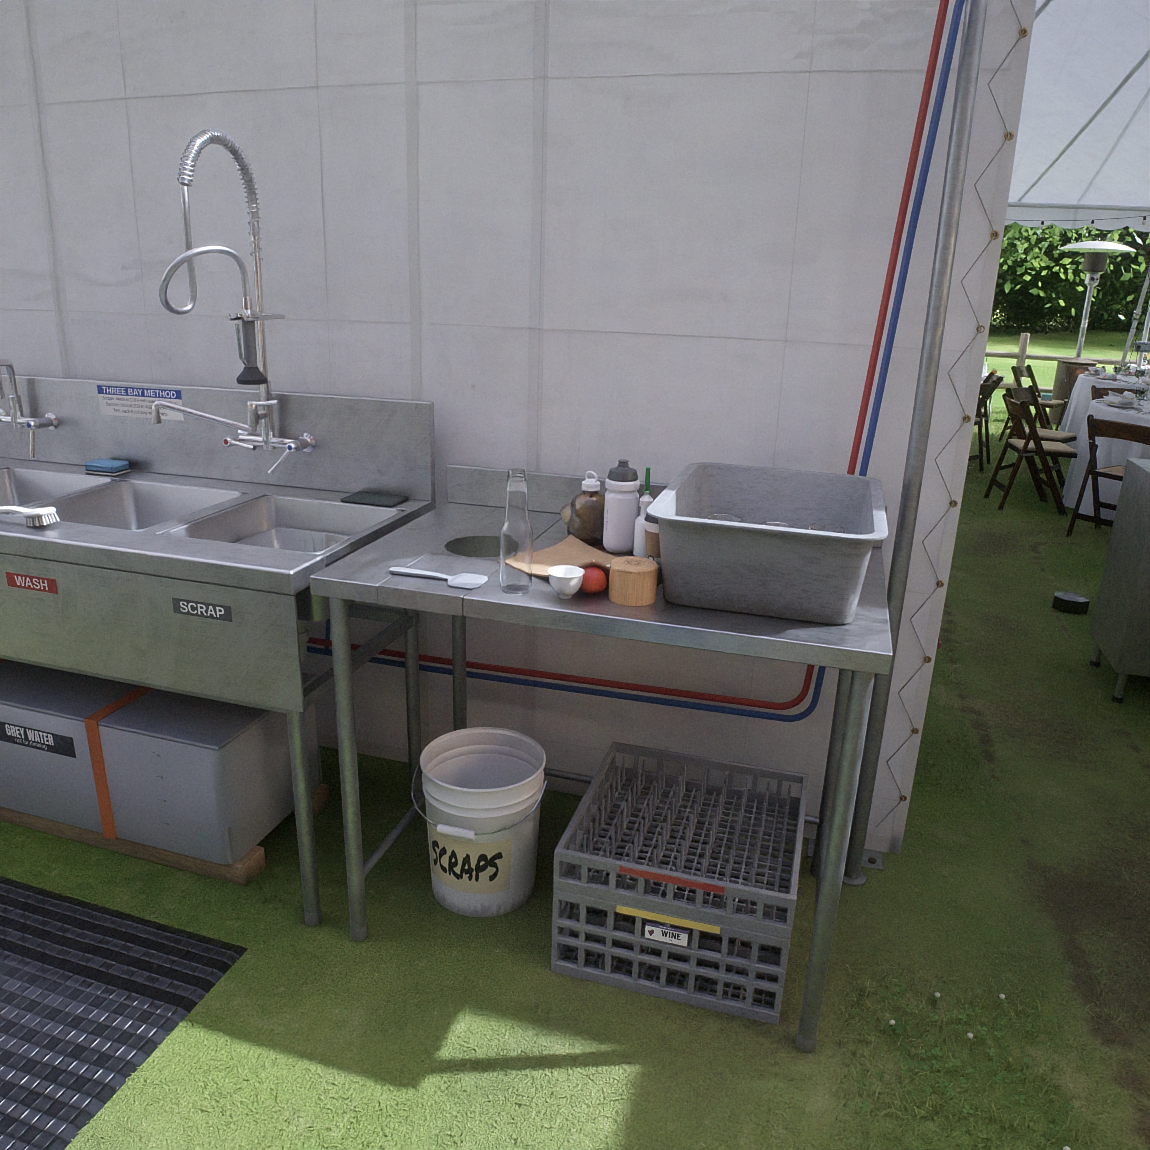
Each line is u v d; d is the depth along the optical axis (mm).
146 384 2527
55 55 2425
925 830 2554
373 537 2090
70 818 2332
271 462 2480
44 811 2356
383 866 2333
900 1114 1646
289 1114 1617
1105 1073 1744
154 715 2236
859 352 2064
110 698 2315
